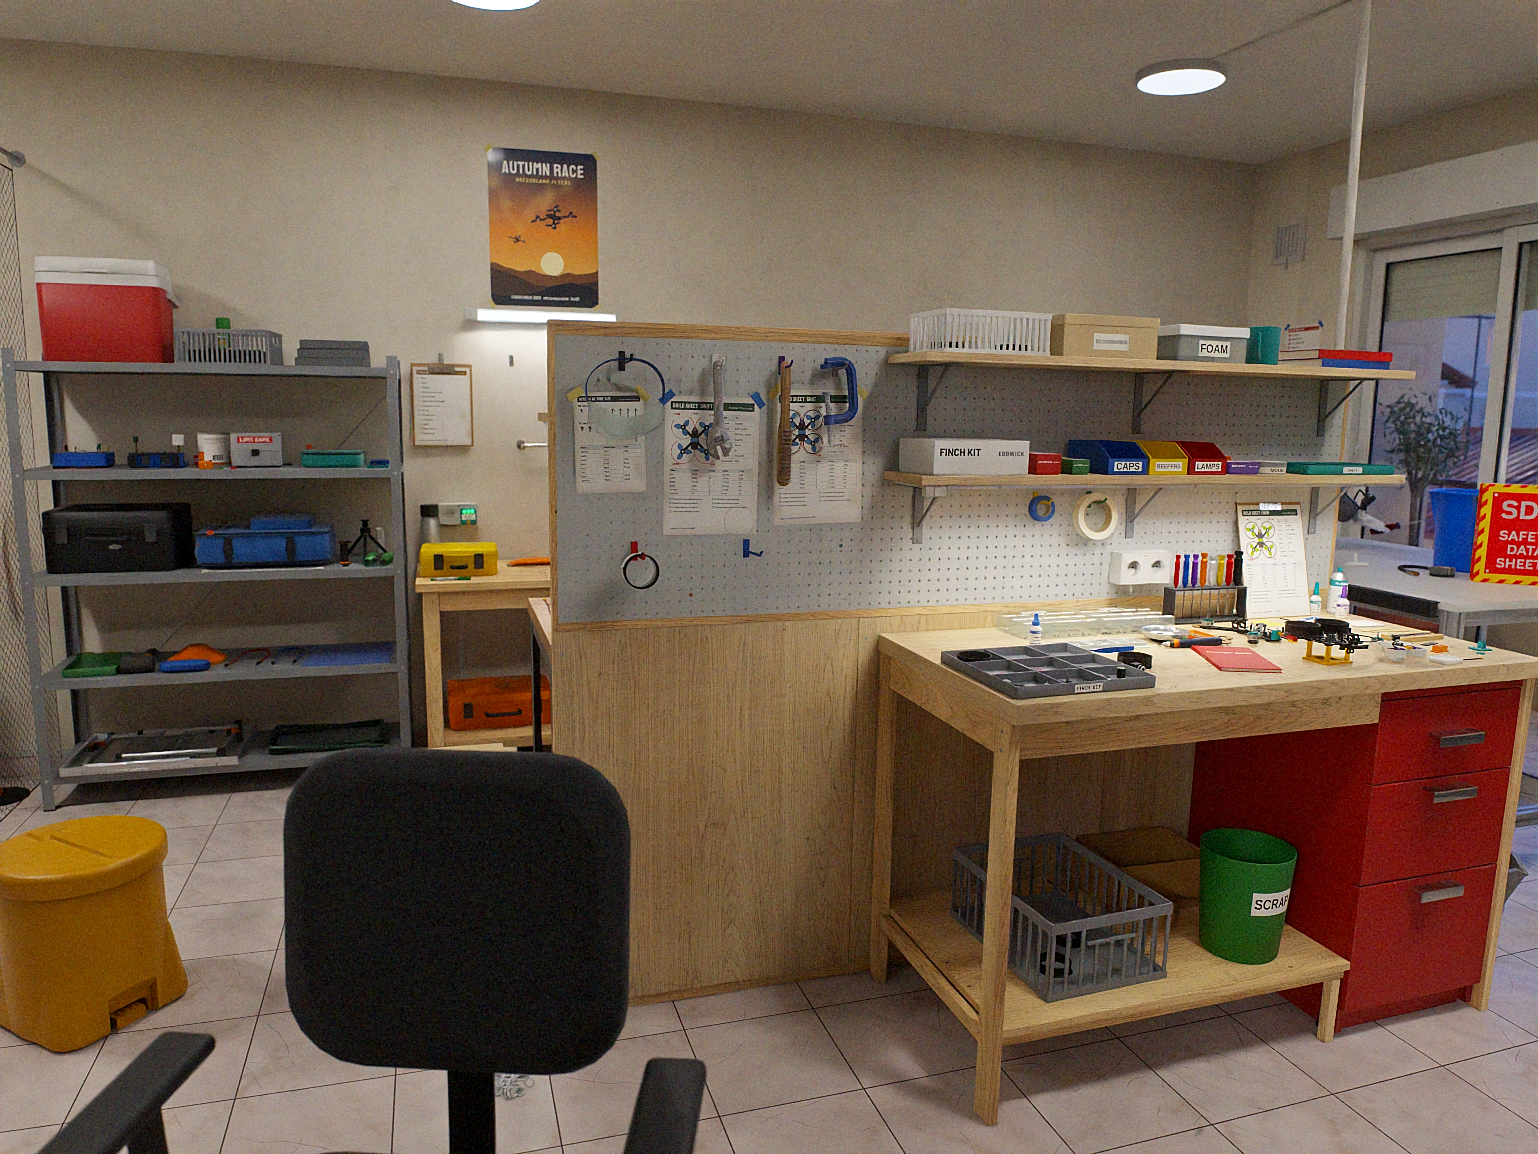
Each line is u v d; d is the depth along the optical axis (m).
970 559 2.497
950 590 2.493
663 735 2.330
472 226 4.000
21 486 3.315
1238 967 2.240
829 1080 2.159
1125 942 2.144
